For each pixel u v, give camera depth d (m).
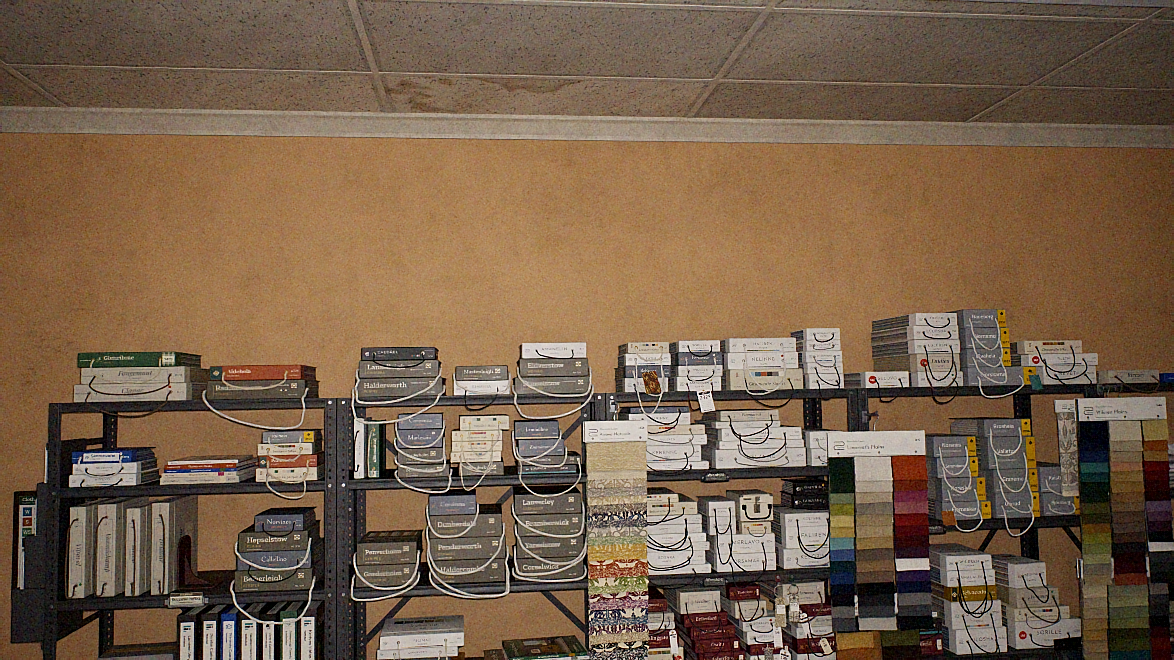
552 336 3.675
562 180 3.726
